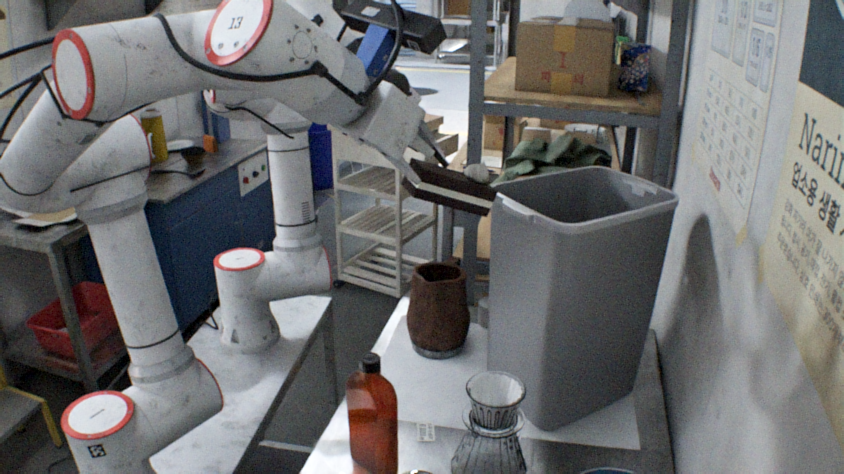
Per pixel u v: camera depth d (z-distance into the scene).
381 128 0.607
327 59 0.528
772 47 0.657
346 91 0.529
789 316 0.549
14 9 2.155
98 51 0.452
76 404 0.867
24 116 2.320
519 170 1.649
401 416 1.060
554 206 1.088
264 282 1.343
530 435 1.012
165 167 2.833
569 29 1.315
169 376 0.914
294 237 1.359
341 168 5.133
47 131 0.552
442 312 1.167
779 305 0.582
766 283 0.633
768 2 0.671
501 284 1.009
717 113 0.931
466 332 1.216
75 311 2.033
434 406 1.086
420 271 1.222
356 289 3.252
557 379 0.959
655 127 1.267
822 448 0.429
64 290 1.971
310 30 0.506
